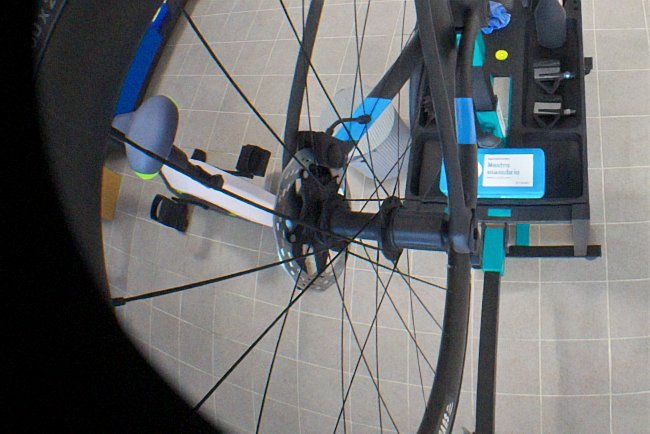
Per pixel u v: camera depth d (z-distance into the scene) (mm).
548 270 1379
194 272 1265
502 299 1319
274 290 1276
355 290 1311
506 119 1705
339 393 1071
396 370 1150
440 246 332
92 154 90
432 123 1082
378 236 319
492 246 883
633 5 2013
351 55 1884
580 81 1093
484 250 875
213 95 1763
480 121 923
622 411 1081
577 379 1155
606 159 1607
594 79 1800
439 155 1034
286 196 305
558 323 1272
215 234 1377
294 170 323
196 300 1194
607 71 1820
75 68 83
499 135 969
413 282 1343
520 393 1124
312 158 354
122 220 1338
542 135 1030
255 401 985
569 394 1123
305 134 353
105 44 99
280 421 955
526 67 1165
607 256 1404
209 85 1795
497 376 1159
